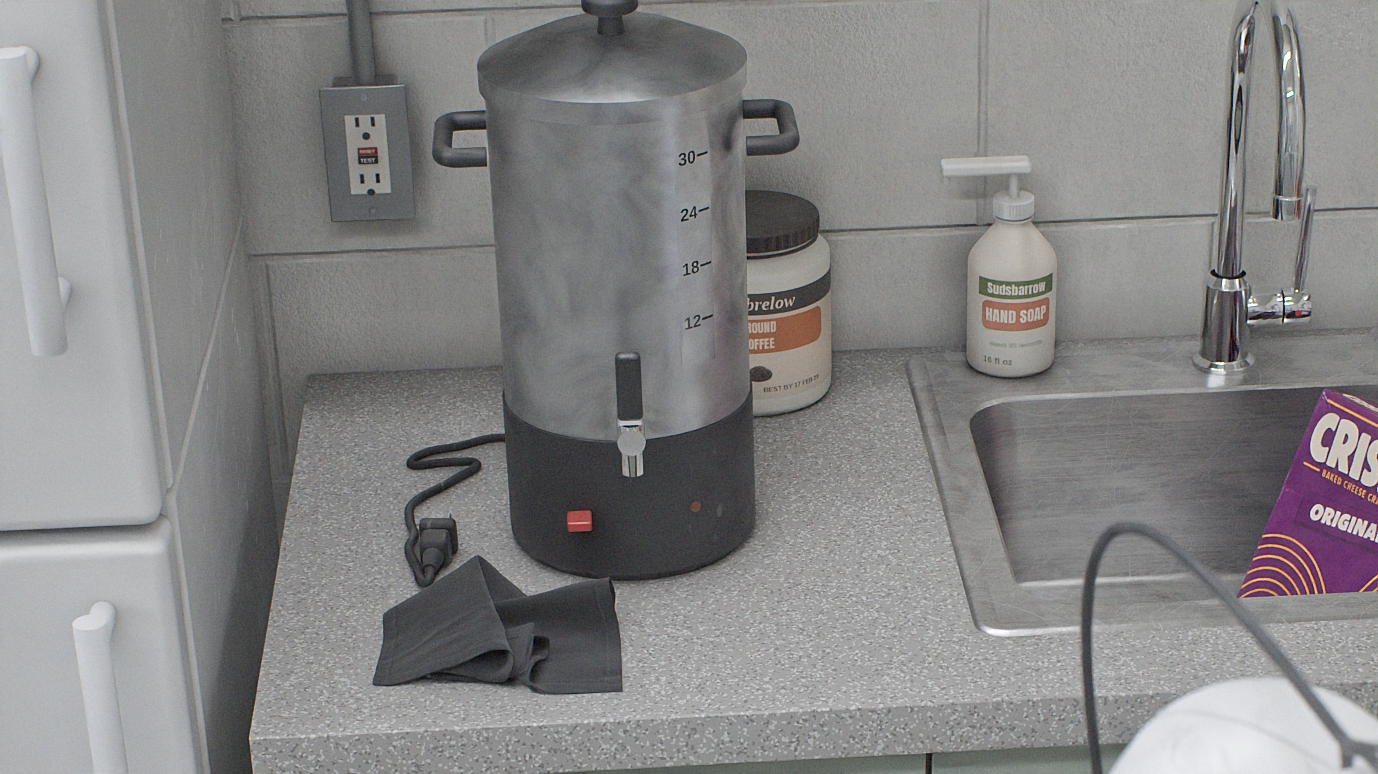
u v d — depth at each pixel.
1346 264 2.621
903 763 2.149
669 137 2.089
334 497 2.383
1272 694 0.852
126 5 1.902
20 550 1.948
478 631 2.125
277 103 2.483
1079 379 2.554
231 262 2.381
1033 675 2.113
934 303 2.610
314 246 2.544
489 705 2.089
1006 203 2.500
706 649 2.154
